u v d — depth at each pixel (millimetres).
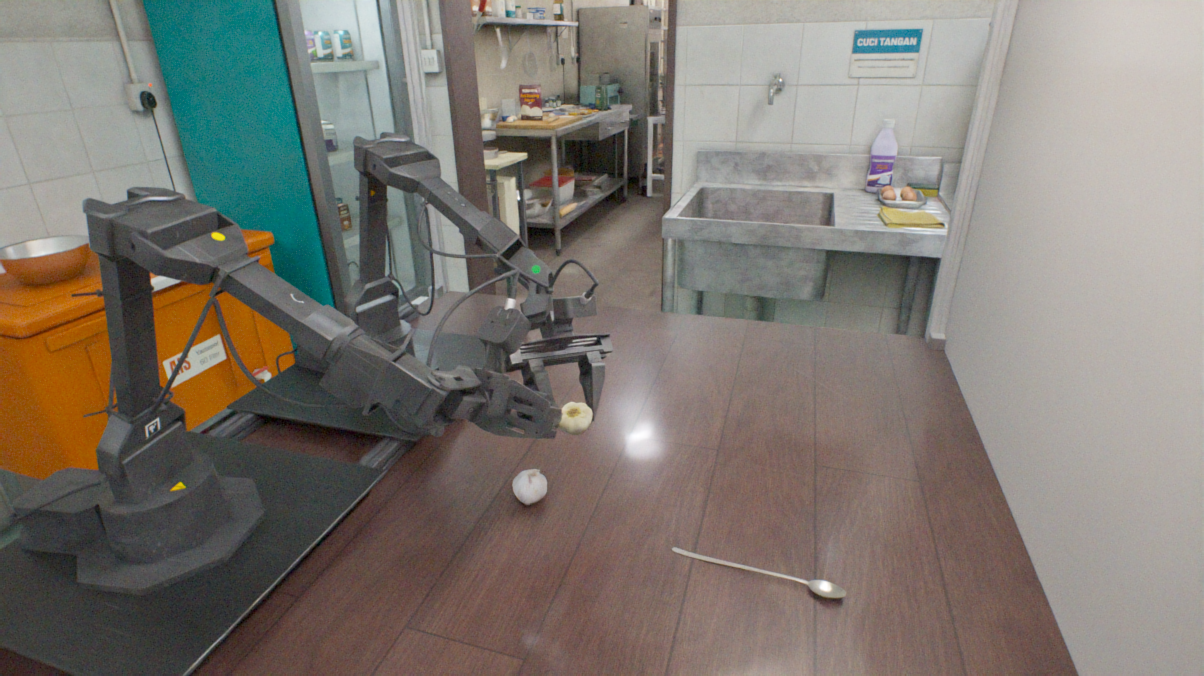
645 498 915
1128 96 674
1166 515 534
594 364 864
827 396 1164
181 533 764
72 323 1590
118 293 650
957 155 2170
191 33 2161
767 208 2352
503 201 3926
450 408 678
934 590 751
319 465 944
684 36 2296
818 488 927
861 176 2276
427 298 1663
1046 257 847
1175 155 577
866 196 2188
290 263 2430
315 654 690
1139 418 590
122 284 650
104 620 692
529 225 4465
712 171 2437
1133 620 563
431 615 735
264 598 762
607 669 666
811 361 1291
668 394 1183
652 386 1212
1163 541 534
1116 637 586
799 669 661
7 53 1861
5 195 1898
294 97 2142
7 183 1899
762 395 1172
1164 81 608
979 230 1168
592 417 862
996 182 1097
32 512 767
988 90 1149
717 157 2410
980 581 761
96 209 586
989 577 766
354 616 736
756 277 1986
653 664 670
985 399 1031
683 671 662
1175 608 508
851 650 680
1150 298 593
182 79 2250
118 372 697
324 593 768
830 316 2531
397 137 1009
